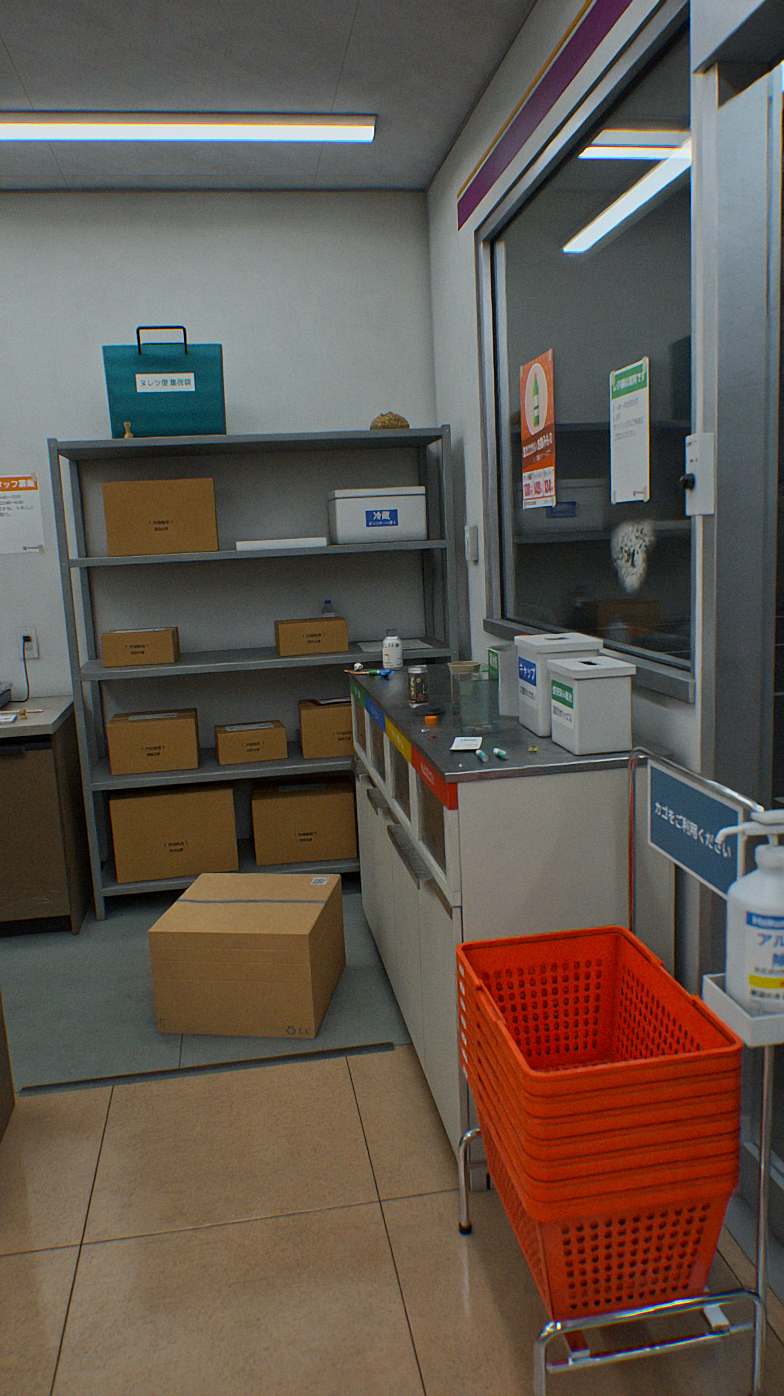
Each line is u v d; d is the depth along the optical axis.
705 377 1.690
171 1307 1.721
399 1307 1.697
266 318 3.740
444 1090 2.107
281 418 3.810
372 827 2.992
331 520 3.697
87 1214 1.975
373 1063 2.497
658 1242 1.429
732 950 1.101
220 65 2.682
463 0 2.409
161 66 2.669
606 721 1.912
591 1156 1.357
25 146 3.152
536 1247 1.450
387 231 3.758
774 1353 1.559
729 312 1.640
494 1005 1.528
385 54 2.668
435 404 3.885
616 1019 1.787
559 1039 1.791
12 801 3.291
